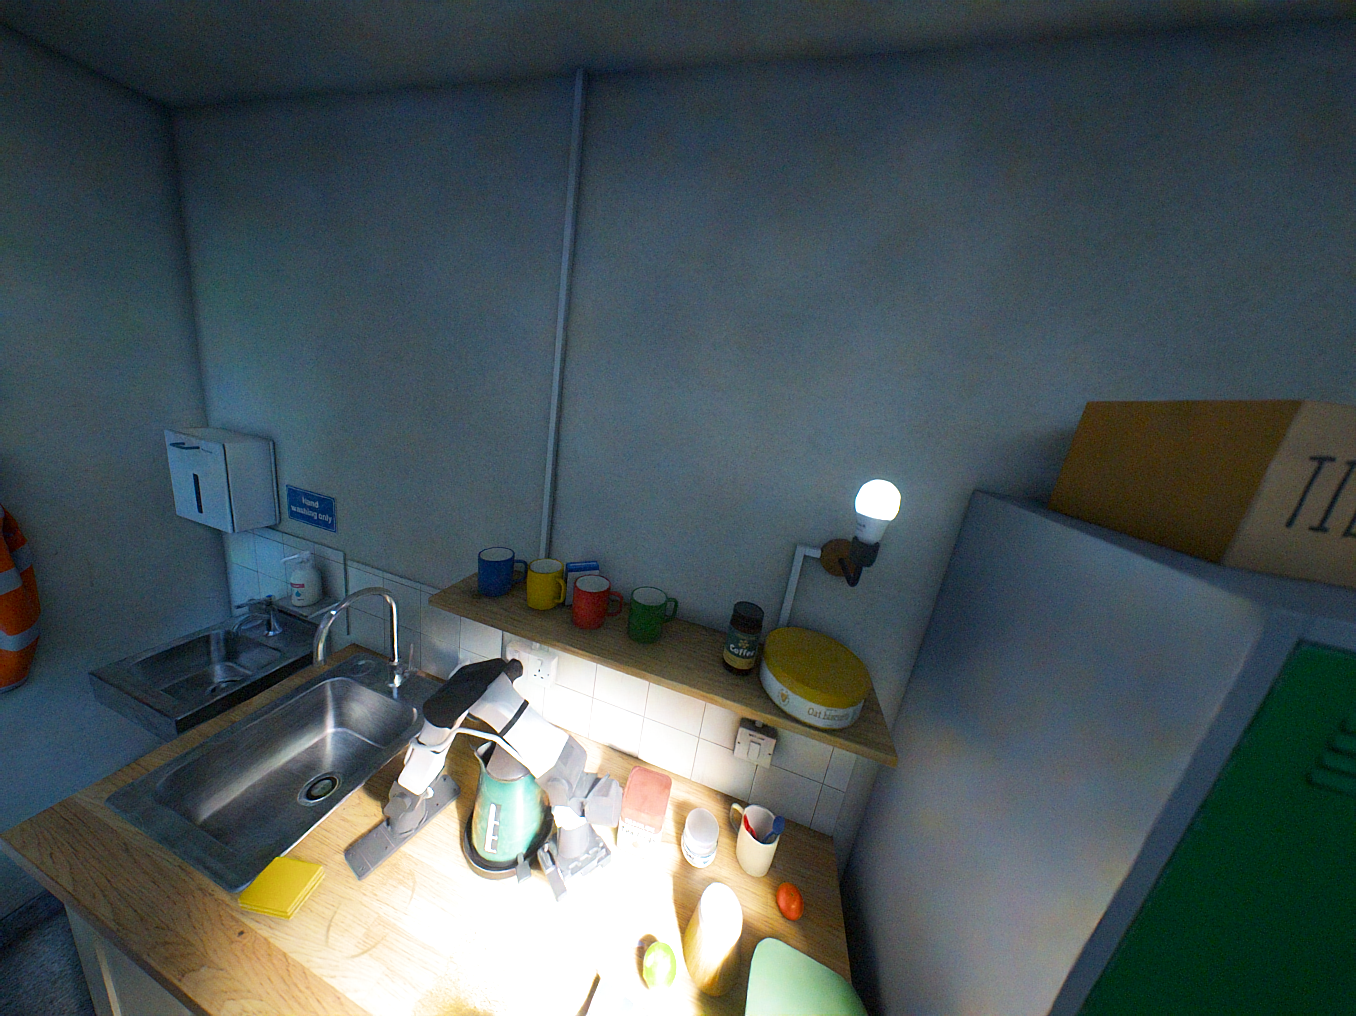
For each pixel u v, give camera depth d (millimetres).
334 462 1161
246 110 1020
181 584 1320
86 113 981
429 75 825
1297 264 540
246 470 1170
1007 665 522
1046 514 537
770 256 727
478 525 1045
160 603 1281
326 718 1130
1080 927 359
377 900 685
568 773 669
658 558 907
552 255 849
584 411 894
